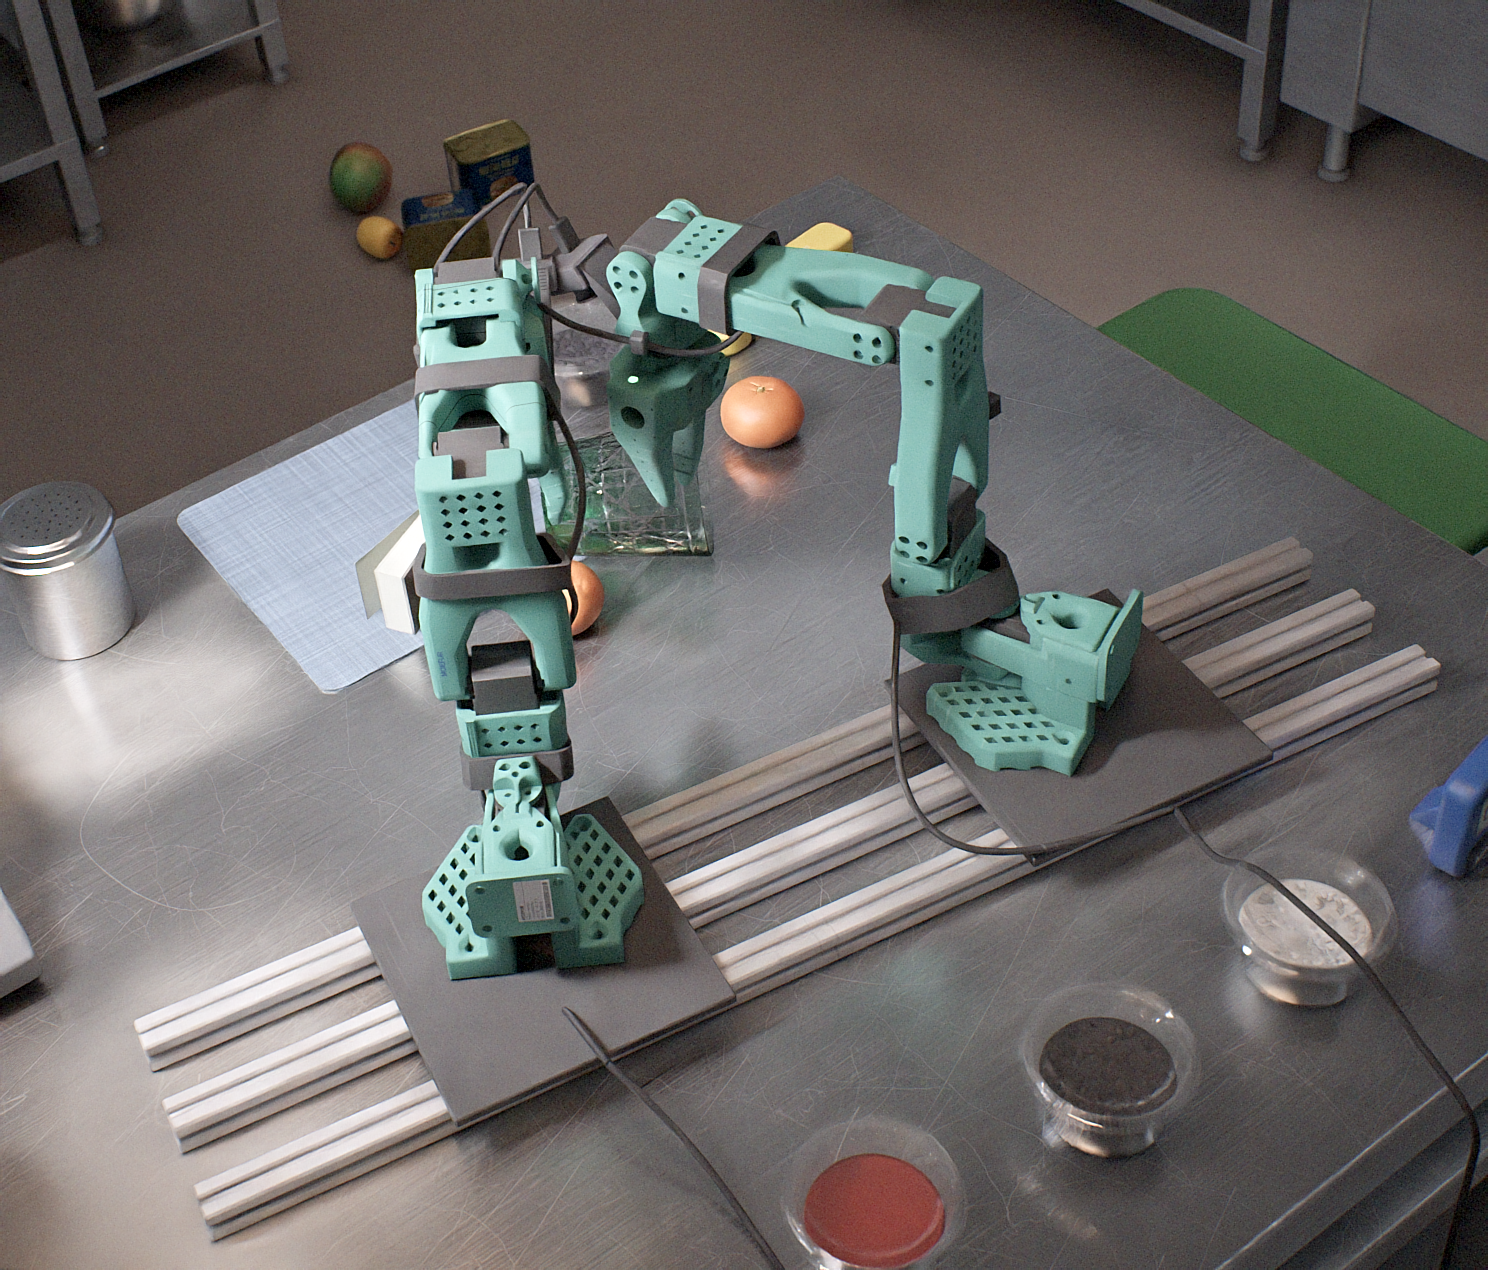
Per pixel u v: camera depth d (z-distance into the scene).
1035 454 1.385
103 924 1.162
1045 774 1.142
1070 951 1.086
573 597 1.044
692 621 1.298
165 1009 1.088
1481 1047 1.020
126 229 3.412
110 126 3.674
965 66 3.541
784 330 1.084
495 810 1.079
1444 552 1.279
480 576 1.016
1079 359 1.457
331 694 1.281
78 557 1.279
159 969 1.135
